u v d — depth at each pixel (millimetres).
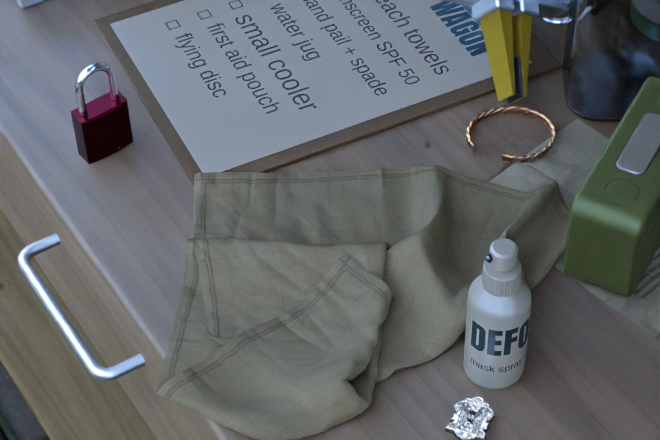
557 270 1099
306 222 1134
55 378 1904
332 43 1266
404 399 1025
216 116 1209
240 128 1199
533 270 1094
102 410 1869
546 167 1169
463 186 1156
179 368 1045
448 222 1128
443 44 1262
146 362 1198
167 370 1044
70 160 1186
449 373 1039
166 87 1233
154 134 1203
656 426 1006
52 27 1295
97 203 1154
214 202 1149
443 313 1046
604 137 1190
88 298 1285
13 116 1221
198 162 1175
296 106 1215
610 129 1197
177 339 1062
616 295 1081
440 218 1106
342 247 1085
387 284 1083
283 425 1003
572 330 1062
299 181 1163
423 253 1071
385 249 1086
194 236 1124
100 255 1118
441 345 1045
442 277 1063
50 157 1188
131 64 1254
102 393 1887
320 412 1005
